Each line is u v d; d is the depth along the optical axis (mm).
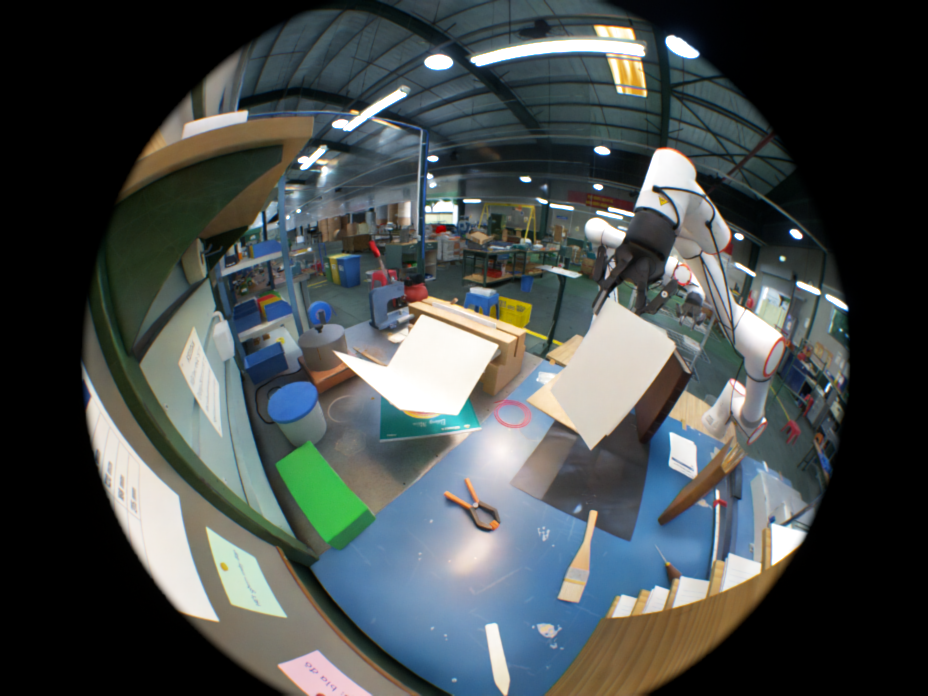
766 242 3171
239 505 139
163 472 53
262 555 127
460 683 92
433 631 180
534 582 256
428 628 184
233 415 323
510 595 239
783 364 2254
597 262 301
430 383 528
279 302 1014
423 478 433
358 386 657
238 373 549
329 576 229
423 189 2604
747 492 256
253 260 720
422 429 540
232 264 678
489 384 650
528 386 704
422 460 471
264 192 191
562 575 260
